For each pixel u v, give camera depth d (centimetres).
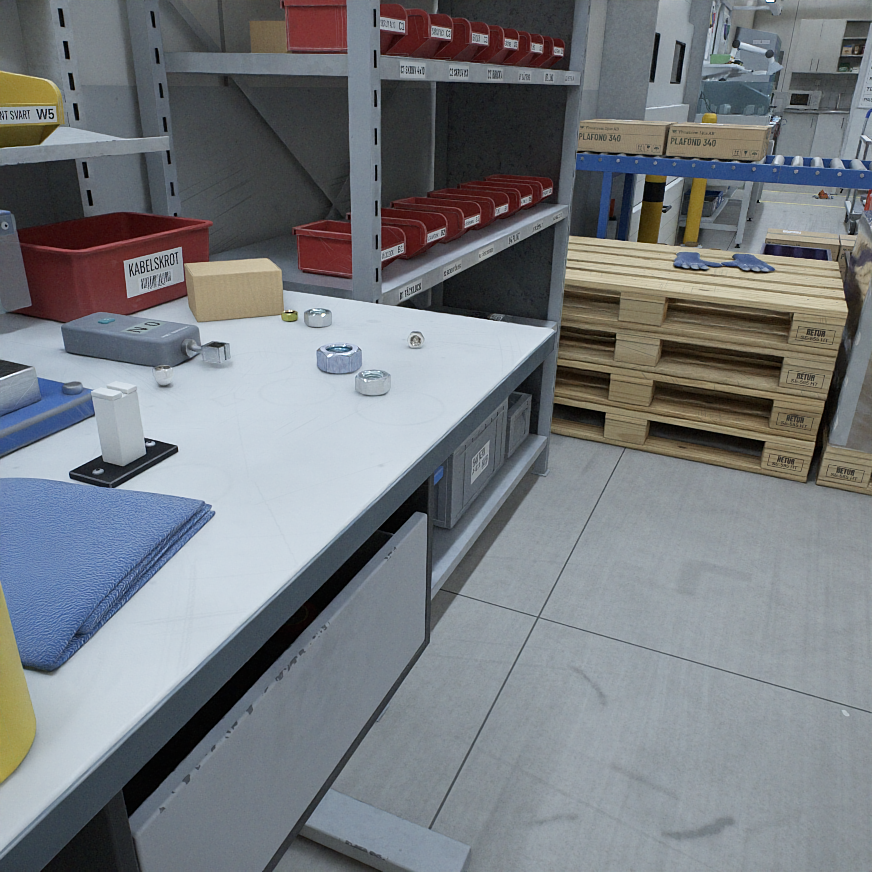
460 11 210.4
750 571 204.6
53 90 82.6
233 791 58.7
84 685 36.8
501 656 171.9
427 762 144.7
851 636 181.2
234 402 69.2
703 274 271.2
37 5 99.6
